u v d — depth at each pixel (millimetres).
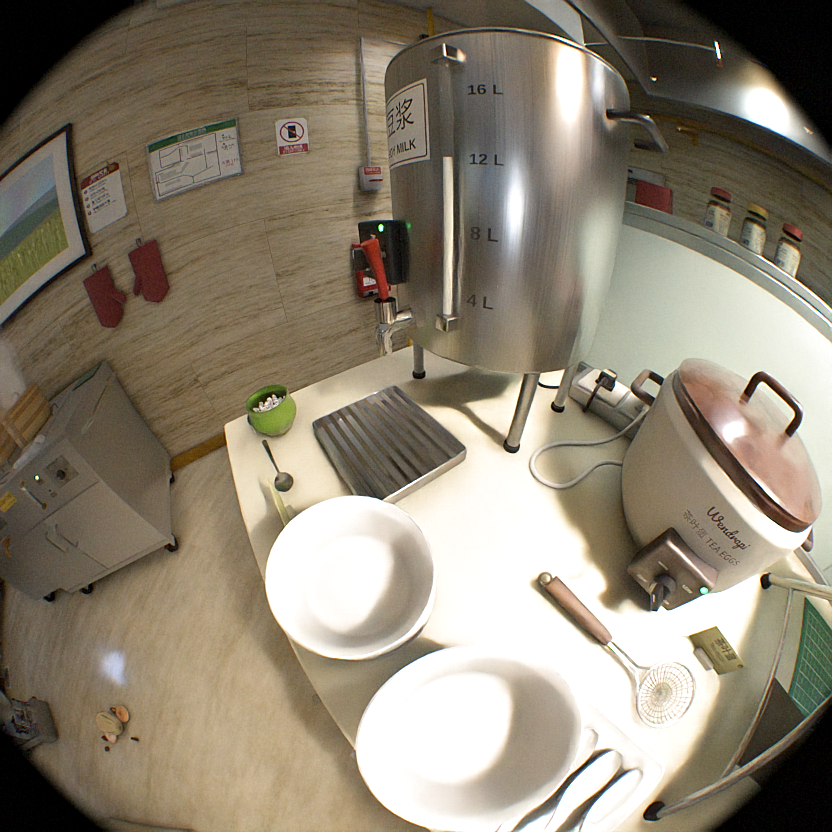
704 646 138
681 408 191
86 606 681
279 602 151
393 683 104
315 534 203
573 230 189
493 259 224
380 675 204
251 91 536
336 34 436
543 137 133
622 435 411
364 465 368
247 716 569
